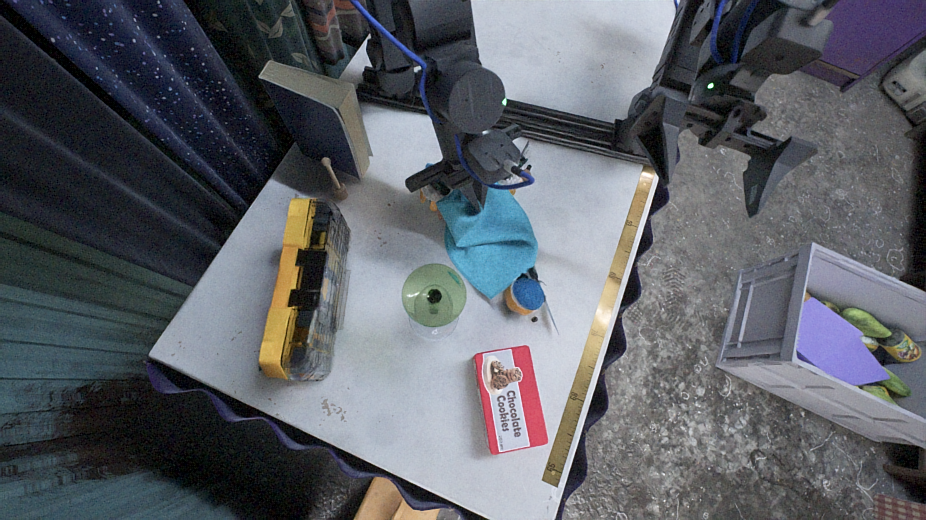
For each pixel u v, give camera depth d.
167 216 0.713
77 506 0.820
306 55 0.878
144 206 0.645
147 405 1.239
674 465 1.314
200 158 0.751
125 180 0.630
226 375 0.553
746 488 1.310
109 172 0.601
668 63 0.577
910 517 1.226
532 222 0.664
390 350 0.581
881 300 1.322
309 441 0.623
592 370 0.596
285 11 0.767
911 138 1.829
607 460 1.301
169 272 0.772
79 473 0.914
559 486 0.545
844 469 1.355
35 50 0.438
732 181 1.680
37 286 0.788
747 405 1.394
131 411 1.196
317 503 1.196
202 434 1.227
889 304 1.322
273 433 1.244
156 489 0.989
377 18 0.537
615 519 1.250
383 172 0.670
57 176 0.516
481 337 0.598
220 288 0.588
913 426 1.189
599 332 0.614
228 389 0.547
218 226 0.890
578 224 0.670
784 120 1.806
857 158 1.774
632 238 0.669
